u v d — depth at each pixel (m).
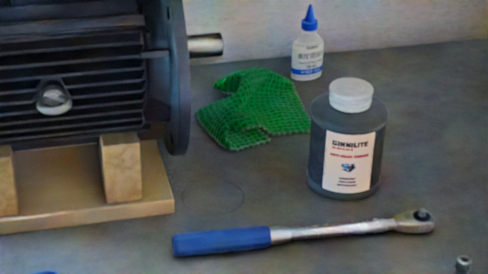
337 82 0.985
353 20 1.352
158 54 0.898
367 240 0.937
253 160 1.075
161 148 1.097
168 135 0.999
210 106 1.166
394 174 1.051
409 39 1.393
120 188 0.948
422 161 1.078
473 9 1.393
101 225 0.955
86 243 0.927
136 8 0.927
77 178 0.999
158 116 0.938
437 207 0.992
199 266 0.896
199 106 1.194
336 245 0.929
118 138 0.932
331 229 0.927
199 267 0.894
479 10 1.397
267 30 1.326
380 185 1.030
